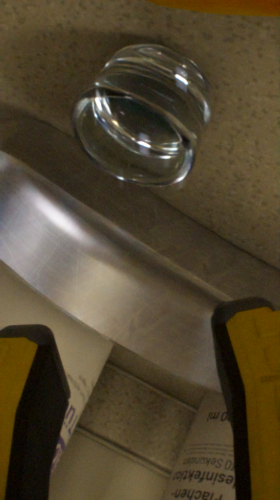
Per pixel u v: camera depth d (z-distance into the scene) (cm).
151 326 40.9
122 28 28.0
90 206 31.2
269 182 31.7
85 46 29.5
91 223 39.4
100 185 33.0
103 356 44.5
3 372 15.3
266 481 11.9
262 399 13.4
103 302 40.4
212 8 19.5
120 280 40.8
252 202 33.2
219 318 15.7
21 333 16.2
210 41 26.8
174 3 19.9
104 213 32.0
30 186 38.1
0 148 31.1
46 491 14.7
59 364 16.6
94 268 40.4
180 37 27.2
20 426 14.1
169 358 40.8
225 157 31.6
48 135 33.1
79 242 40.0
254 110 28.7
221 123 30.0
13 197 37.8
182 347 41.0
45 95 32.9
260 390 13.6
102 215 31.3
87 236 40.0
